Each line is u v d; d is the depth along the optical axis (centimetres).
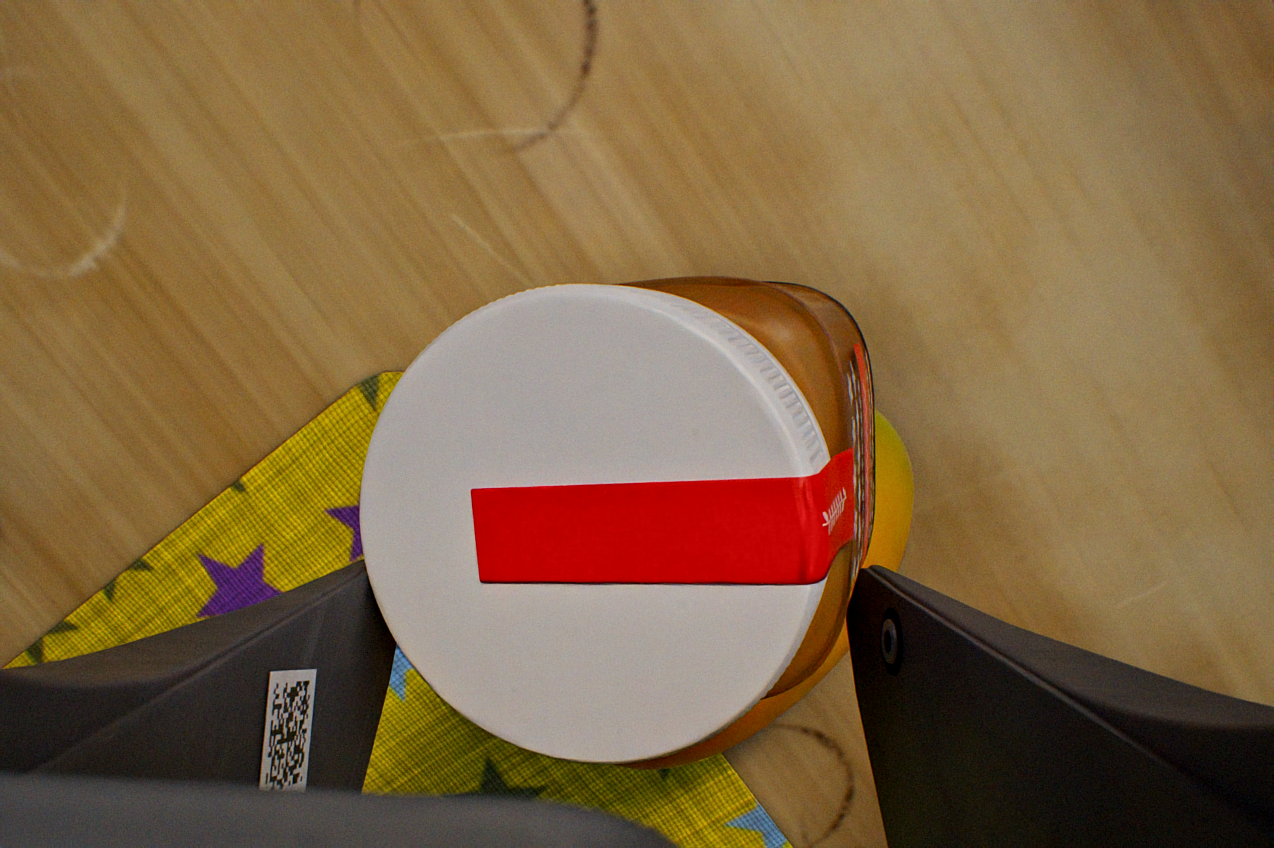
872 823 35.4
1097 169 27.9
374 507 13.1
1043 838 8.5
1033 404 30.2
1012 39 27.1
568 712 12.8
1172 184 27.8
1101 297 29.0
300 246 31.0
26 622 36.4
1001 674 9.3
